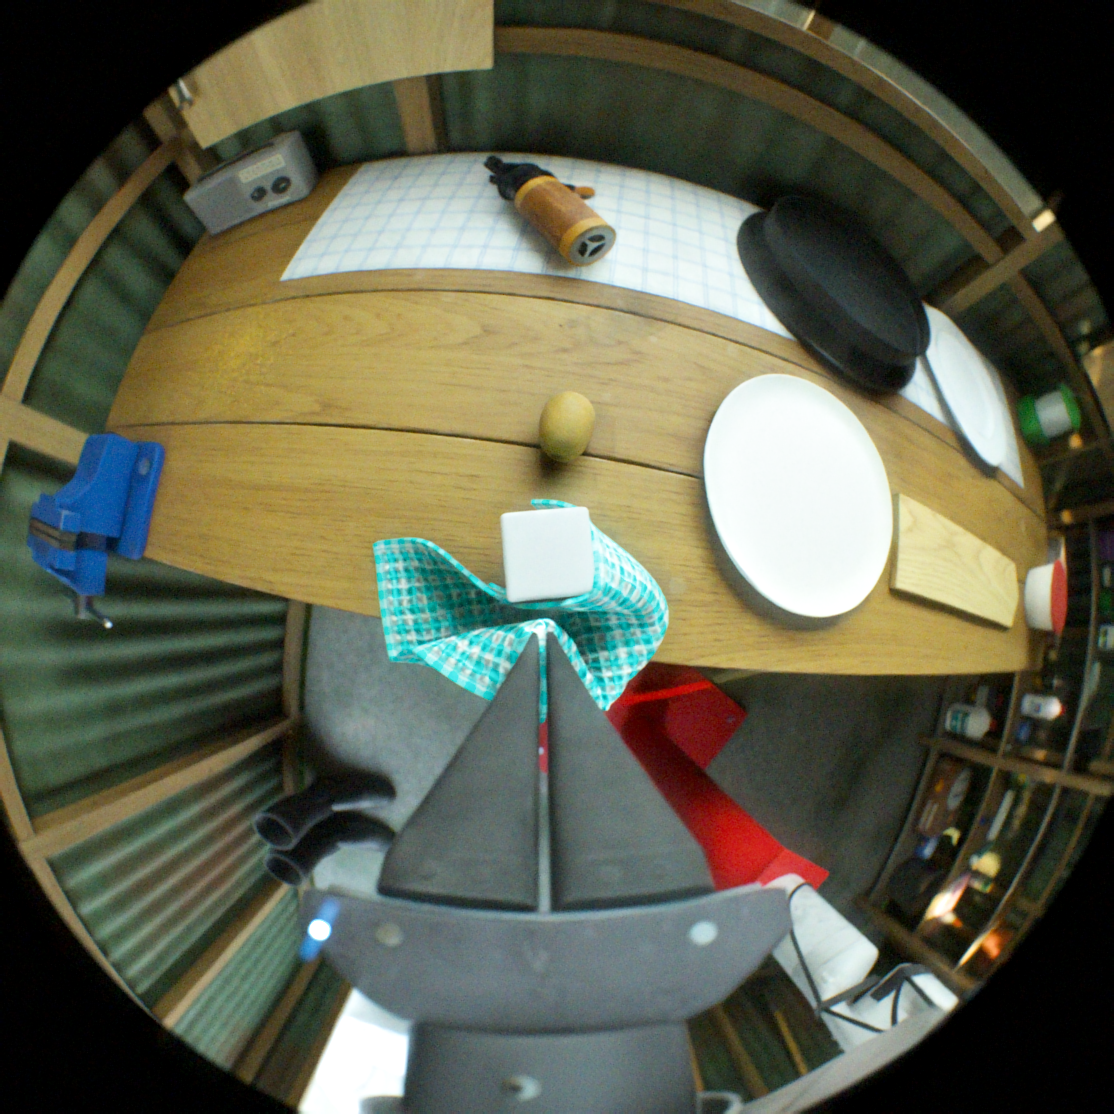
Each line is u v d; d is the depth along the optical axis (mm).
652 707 1150
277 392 305
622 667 287
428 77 211
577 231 277
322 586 294
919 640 318
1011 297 239
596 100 275
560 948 55
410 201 331
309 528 297
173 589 578
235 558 290
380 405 308
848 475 317
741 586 311
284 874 744
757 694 1181
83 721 289
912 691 1215
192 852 500
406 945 52
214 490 294
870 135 156
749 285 339
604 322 325
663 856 79
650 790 102
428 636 293
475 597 291
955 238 237
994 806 672
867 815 1159
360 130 311
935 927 652
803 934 246
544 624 199
